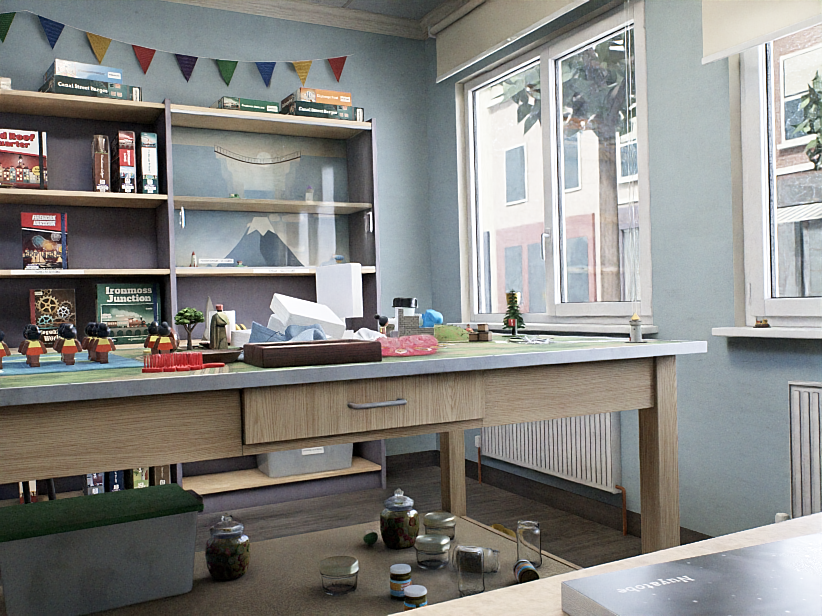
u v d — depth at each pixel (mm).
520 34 3678
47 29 3743
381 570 2265
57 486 3778
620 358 1799
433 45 4658
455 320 4530
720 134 2809
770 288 2719
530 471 3915
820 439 2446
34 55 3746
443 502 2909
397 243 4665
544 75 3765
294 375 1428
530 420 1755
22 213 3544
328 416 1506
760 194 2705
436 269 4712
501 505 3802
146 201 3739
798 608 255
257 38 4263
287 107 4123
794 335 2469
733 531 2812
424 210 4752
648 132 3123
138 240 3956
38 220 3573
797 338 2466
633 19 3234
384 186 4625
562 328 3511
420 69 4741
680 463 3028
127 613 1994
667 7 3013
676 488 1954
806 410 2480
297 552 2453
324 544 2528
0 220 3665
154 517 2051
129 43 3921
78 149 3825
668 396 1941
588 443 3432
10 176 3516
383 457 4214
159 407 1376
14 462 1268
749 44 2552
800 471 2507
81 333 3830
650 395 1926
